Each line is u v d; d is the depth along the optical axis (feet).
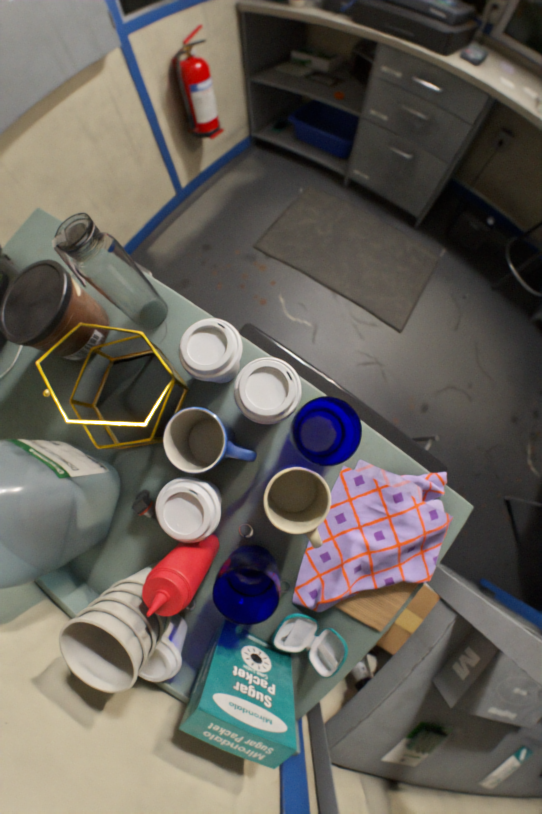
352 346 4.454
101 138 2.653
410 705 1.051
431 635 1.159
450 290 4.589
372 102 2.924
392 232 4.689
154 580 0.804
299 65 3.488
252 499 1.382
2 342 1.444
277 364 1.124
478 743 0.985
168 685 1.048
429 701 1.050
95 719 0.711
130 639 0.707
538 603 3.888
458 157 2.999
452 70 1.923
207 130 3.446
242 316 4.514
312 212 4.743
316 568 1.319
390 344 4.460
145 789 0.541
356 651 1.279
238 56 2.992
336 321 4.503
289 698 0.937
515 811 0.729
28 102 1.498
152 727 0.826
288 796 0.733
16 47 0.992
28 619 0.912
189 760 0.754
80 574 1.326
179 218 4.767
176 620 1.245
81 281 0.990
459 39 1.690
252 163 4.940
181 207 4.801
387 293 4.546
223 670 0.942
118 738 0.691
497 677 0.867
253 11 2.161
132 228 4.300
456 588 1.240
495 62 1.931
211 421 1.403
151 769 0.634
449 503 1.374
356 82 3.417
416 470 1.396
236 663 1.020
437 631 1.146
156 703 0.961
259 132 4.693
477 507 4.146
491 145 3.420
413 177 3.737
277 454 1.408
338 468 1.399
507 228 4.756
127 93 2.397
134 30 1.716
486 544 4.067
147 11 1.603
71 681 0.800
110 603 0.808
